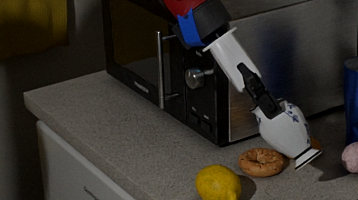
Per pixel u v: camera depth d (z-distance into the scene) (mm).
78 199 2211
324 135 2057
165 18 2041
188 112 2062
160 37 1998
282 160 1924
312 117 2134
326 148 2005
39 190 3250
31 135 3160
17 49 2949
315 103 2106
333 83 2114
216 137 1992
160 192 1874
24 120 3126
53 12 2976
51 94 2290
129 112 2189
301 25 2007
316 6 2011
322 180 1890
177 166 1962
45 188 2377
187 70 1974
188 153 2009
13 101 3081
